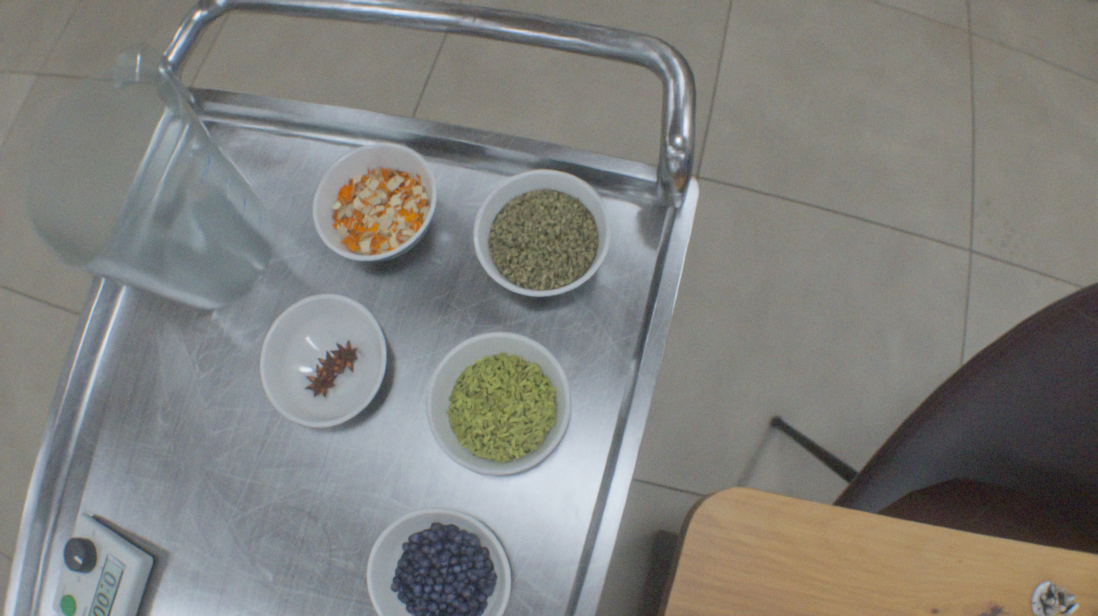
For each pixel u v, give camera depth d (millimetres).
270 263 498
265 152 523
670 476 1255
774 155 1404
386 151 477
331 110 503
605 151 1428
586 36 440
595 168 477
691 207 464
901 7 1490
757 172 1396
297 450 461
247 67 1556
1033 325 518
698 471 1254
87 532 440
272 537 447
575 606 420
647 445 1273
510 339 435
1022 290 1294
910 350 1281
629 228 486
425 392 466
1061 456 680
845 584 496
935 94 1423
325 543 444
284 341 456
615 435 450
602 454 448
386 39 1542
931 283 1312
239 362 480
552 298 477
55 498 460
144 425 473
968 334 1280
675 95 428
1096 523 703
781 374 1288
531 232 463
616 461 426
